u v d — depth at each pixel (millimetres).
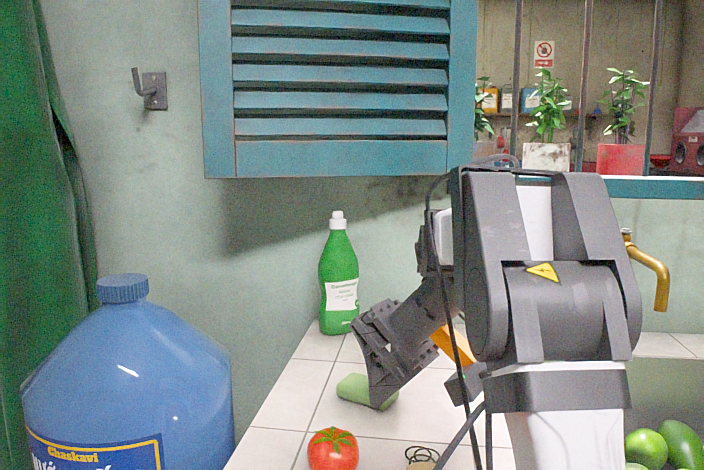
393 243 956
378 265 969
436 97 847
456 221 348
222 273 1022
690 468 717
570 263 300
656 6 854
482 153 1112
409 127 841
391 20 806
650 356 806
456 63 828
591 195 314
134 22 952
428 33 812
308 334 911
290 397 688
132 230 1036
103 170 1021
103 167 1020
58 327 1077
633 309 277
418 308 594
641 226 880
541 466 255
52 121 919
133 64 968
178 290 1046
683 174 3685
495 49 5002
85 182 1033
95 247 1058
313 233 976
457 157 859
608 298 279
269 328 1030
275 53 769
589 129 4959
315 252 983
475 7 817
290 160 805
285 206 975
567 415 259
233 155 786
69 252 1033
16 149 961
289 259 994
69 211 998
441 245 498
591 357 291
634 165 1064
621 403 261
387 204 943
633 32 4768
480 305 297
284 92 800
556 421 258
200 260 1025
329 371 766
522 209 345
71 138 951
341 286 890
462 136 854
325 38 798
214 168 784
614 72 4866
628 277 285
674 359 799
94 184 1030
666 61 4769
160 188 1008
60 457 550
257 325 1032
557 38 4890
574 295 280
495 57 5017
